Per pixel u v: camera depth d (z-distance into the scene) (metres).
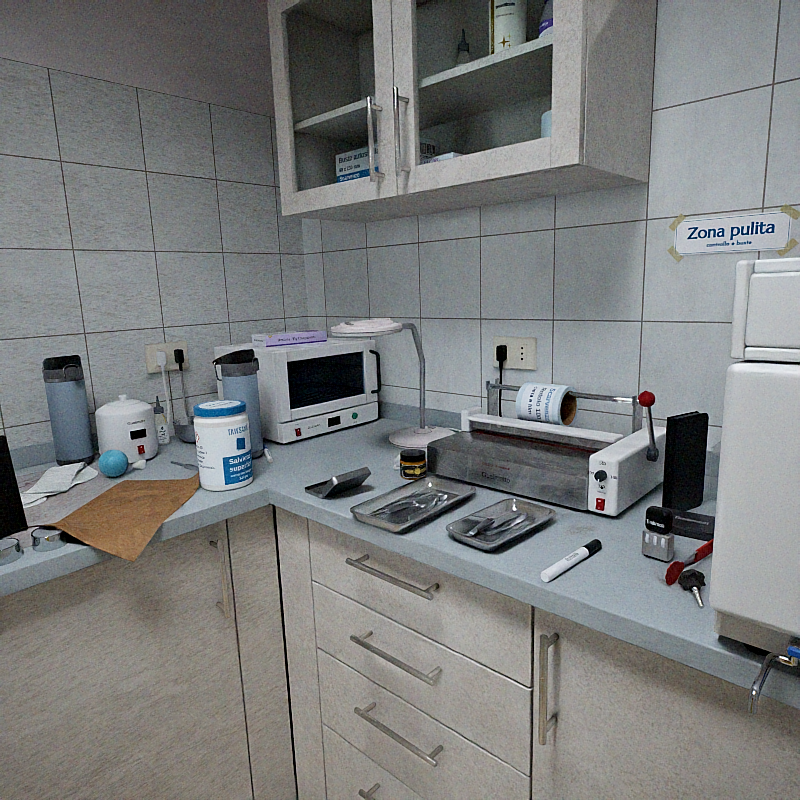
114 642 1.000
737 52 1.007
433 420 1.614
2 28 1.253
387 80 1.167
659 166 1.122
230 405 1.156
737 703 0.639
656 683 0.700
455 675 0.932
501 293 1.409
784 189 0.994
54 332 1.385
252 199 1.732
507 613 0.838
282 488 1.160
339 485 1.075
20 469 1.352
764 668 0.545
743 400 0.534
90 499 1.128
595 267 1.240
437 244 1.516
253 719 1.238
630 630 0.679
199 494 1.143
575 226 1.255
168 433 1.534
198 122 1.586
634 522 0.941
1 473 0.951
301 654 1.240
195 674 1.123
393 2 1.125
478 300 1.458
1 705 0.883
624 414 1.251
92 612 0.967
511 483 1.069
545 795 0.846
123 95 1.440
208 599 1.126
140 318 1.529
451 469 1.163
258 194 1.745
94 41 1.385
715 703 0.655
